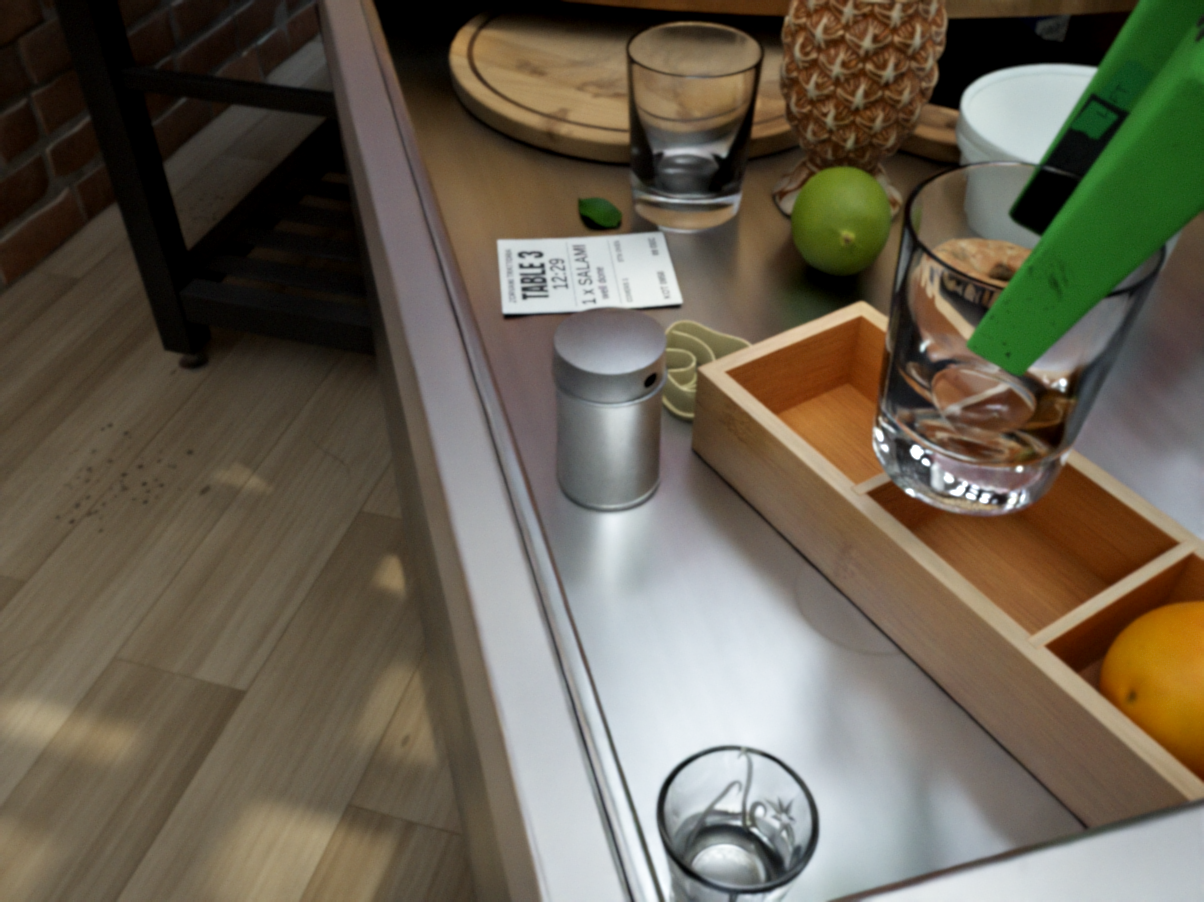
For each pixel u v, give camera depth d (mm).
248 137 2645
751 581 495
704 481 543
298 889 1269
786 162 787
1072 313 327
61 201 2243
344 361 2002
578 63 866
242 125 2691
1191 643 386
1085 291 319
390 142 557
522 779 291
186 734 1421
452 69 858
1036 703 407
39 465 1791
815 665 461
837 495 467
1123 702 398
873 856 399
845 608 484
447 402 406
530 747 298
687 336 608
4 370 1974
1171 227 290
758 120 795
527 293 659
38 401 1911
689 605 485
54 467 1788
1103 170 289
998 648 414
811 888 390
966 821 409
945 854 400
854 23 630
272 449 1825
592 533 516
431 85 876
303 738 1418
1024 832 406
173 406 1904
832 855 399
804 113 680
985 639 418
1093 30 2650
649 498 534
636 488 524
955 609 427
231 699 1461
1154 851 224
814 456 481
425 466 451
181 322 1886
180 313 1873
